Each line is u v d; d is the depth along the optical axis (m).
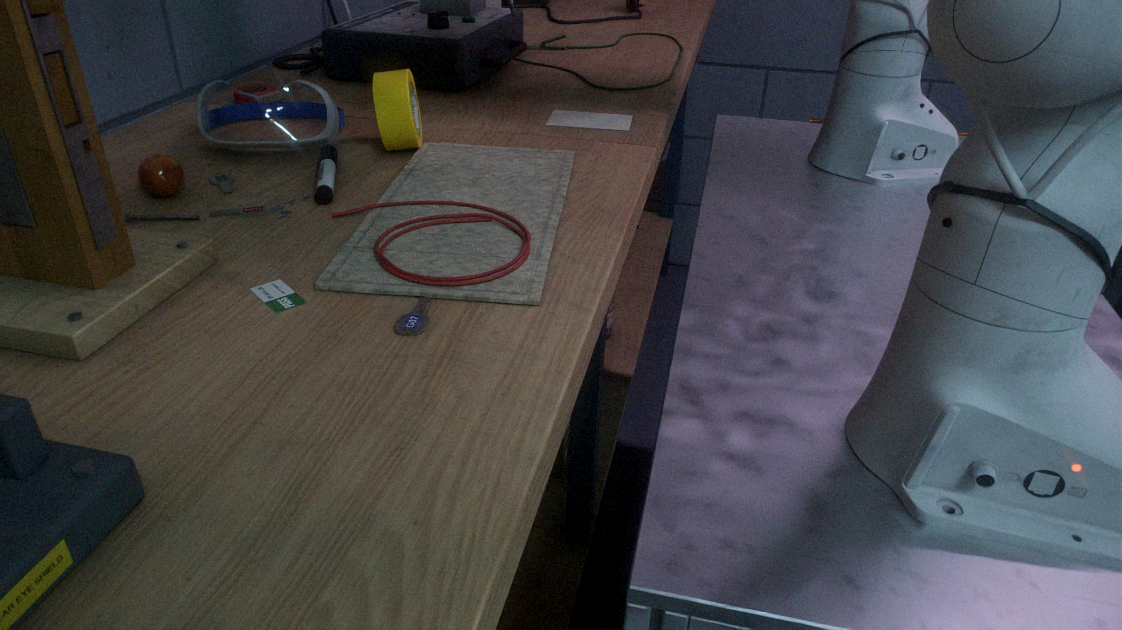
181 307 0.606
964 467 0.535
